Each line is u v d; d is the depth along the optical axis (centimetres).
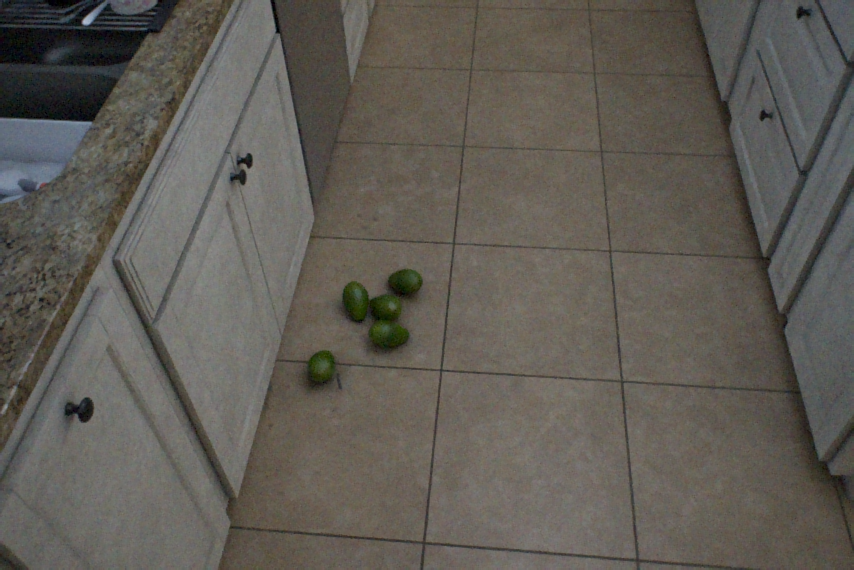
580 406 189.0
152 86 126.1
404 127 265.8
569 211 235.3
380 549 166.6
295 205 198.8
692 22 305.5
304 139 204.1
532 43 298.8
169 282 125.9
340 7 242.7
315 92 213.4
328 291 216.6
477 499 173.6
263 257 173.0
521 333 204.6
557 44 297.8
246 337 164.2
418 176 248.3
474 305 211.5
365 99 277.5
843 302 157.8
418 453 181.8
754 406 187.5
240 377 161.5
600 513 170.5
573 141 257.9
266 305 177.2
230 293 152.6
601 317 207.4
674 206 235.4
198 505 141.9
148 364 117.1
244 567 164.8
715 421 185.1
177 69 129.2
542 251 224.4
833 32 171.4
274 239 181.3
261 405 177.4
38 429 89.9
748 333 202.3
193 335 135.5
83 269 99.9
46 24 171.6
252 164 152.9
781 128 197.3
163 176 120.7
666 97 272.8
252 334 168.2
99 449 103.7
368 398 192.4
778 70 202.1
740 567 161.7
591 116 266.7
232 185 150.2
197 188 133.5
